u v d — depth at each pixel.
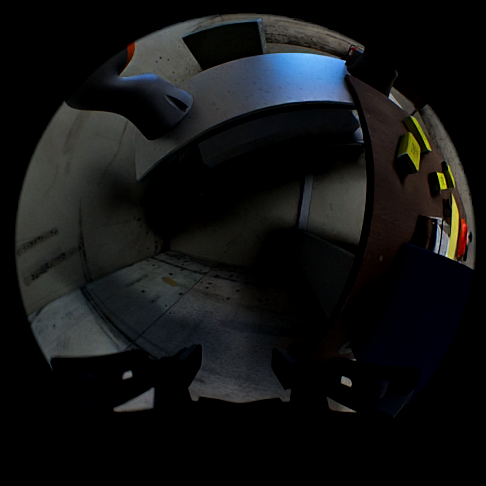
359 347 0.168
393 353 0.070
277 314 0.520
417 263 0.091
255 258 0.957
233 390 0.189
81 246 0.301
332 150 0.688
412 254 0.107
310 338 0.378
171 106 0.212
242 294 0.647
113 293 0.383
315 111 0.403
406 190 0.112
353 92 0.086
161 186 0.825
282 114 0.447
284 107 0.240
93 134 0.171
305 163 0.758
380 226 0.145
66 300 0.158
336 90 0.159
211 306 0.518
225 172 0.674
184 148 0.326
